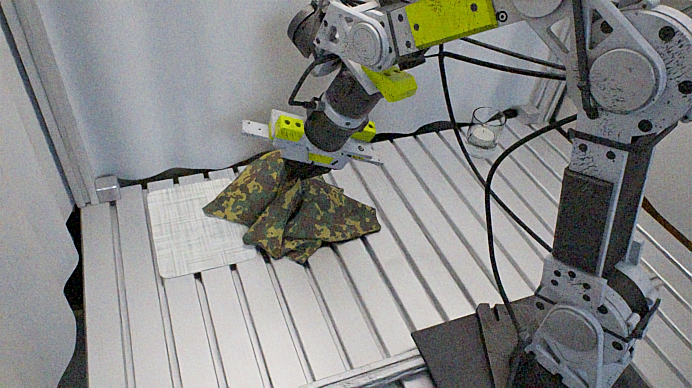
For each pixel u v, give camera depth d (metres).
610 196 0.378
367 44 0.492
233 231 0.731
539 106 0.987
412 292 0.679
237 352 0.598
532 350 0.501
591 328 0.433
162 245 0.703
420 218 0.781
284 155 0.657
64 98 0.628
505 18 0.383
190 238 0.716
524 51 0.927
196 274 0.689
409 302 0.667
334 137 0.622
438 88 0.914
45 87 0.616
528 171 0.884
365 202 0.797
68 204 0.727
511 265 0.726
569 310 0.444
